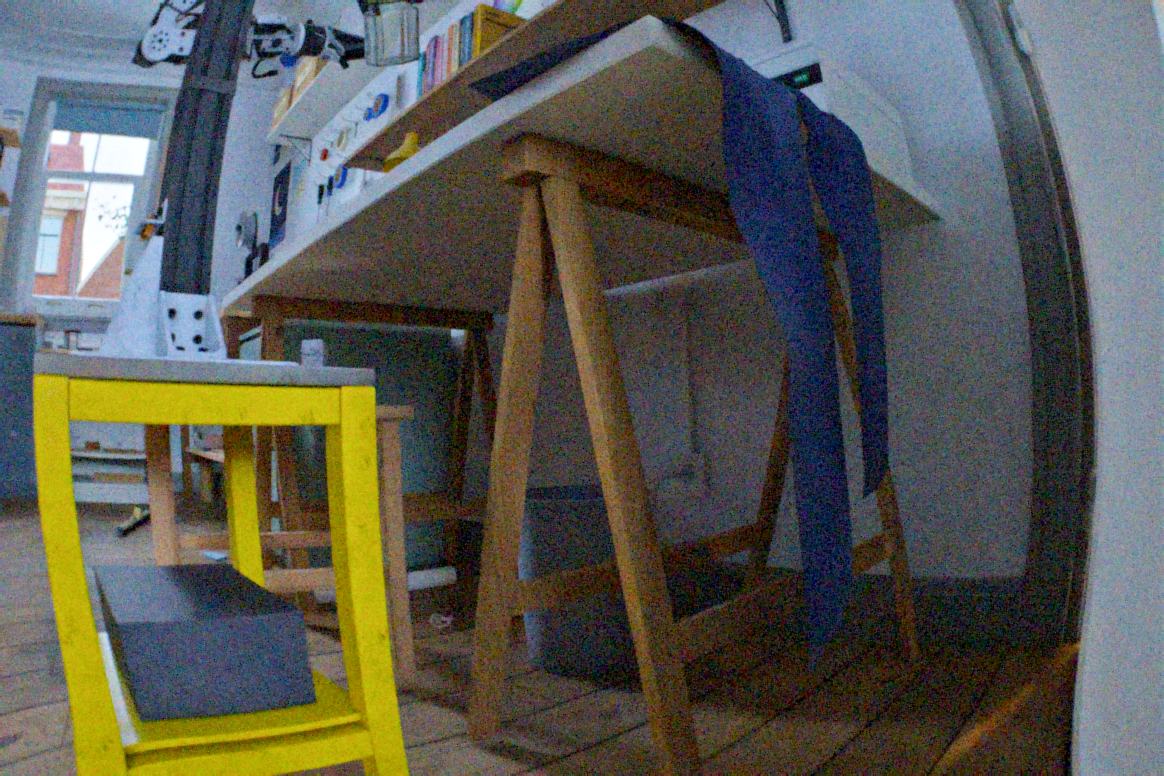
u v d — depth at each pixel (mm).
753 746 704
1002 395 897
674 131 667
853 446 1108
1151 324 129
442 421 1999
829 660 967
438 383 2002
